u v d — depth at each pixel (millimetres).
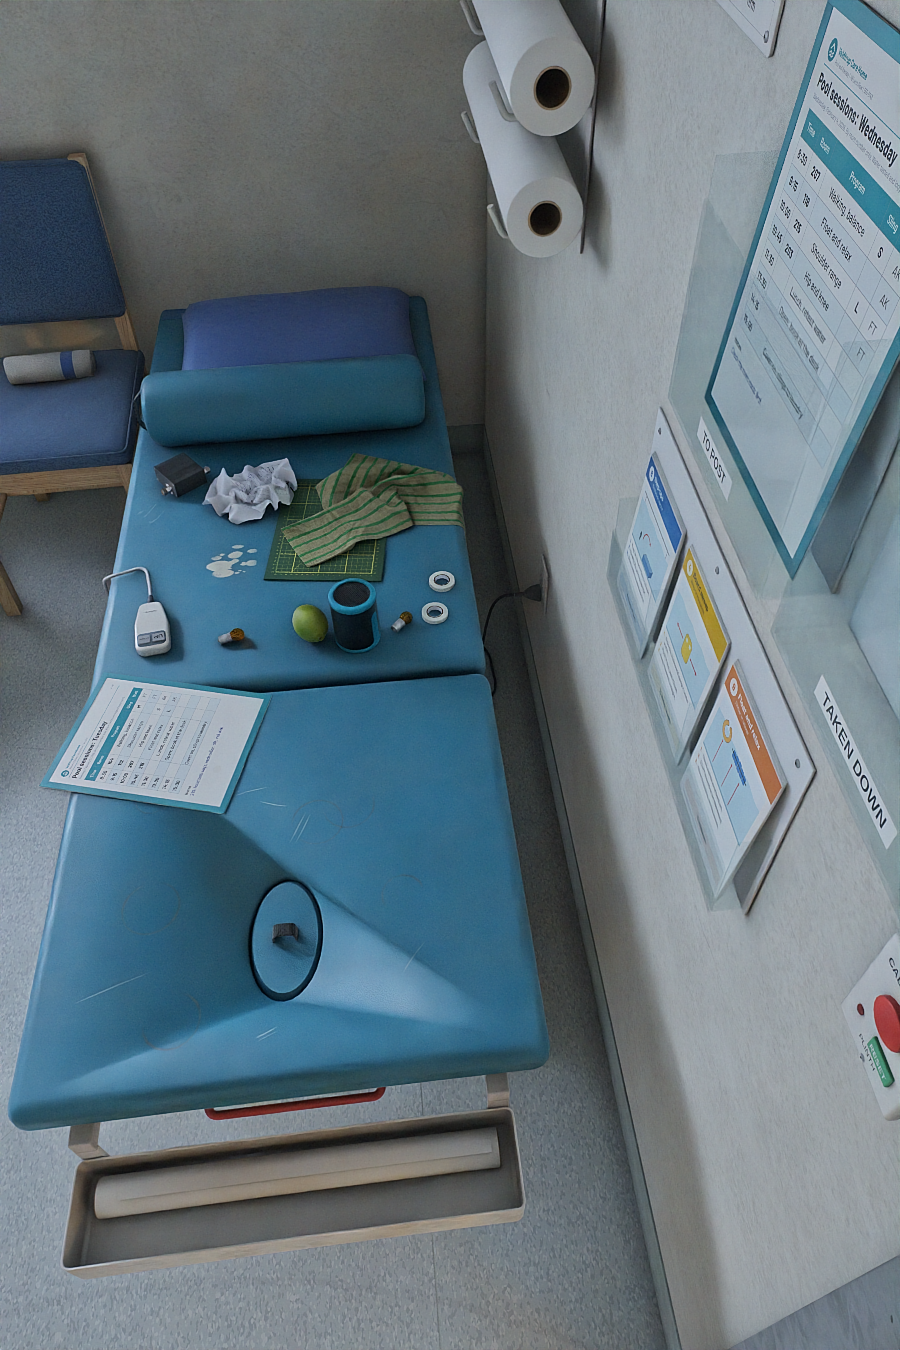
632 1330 1488
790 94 690
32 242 2253
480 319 2622
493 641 2432
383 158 2283
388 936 1294
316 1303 1516
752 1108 971
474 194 2369
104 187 2269
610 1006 1691
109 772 1475
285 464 1908
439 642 1647
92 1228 1258
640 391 1140
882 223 564
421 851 1379
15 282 2303
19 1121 1160
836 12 610
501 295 2266
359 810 1426
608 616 1420
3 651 2431
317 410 1947
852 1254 764
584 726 1693
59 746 2232
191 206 2321
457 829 1402
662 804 1208
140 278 2440
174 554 1803
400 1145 1272
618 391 1244
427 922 1306
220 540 1827
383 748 1500
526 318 1931
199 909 1324
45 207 2204
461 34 2111
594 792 1655
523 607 2368
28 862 2033
